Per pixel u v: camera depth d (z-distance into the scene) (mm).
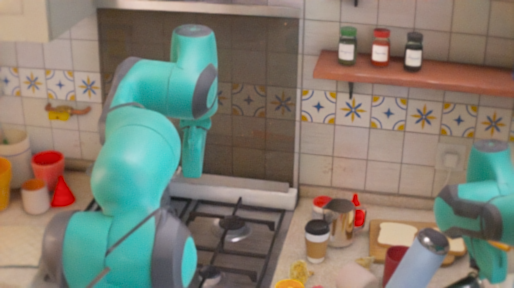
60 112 2159
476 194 1254
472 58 1898
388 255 1777
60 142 2282
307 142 2107
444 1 1848
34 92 2221
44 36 1761
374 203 2136
